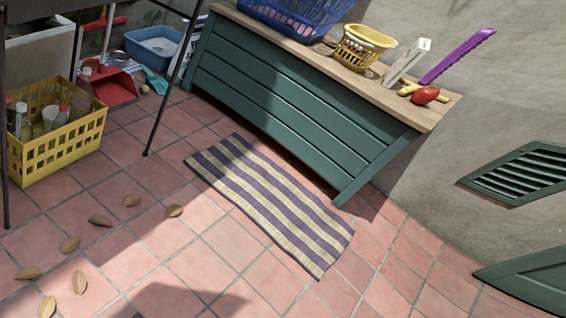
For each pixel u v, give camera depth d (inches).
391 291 44.22
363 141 43.23
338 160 47.83
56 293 40.76
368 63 40.82
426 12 41.03
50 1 21.85
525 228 44.05
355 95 40.99
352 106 42.04
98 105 47.94
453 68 41.56
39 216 46.20
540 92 38.76
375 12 44.12
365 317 41.66
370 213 52.34
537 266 42.12
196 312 40.58
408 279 45.66
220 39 52.63
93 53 69.99
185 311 40.56
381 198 54.82
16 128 48.64
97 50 69.94
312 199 51.73
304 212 50.01
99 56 69.45
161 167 52.60
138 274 42.68
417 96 38.36
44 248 43.74
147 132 56.80
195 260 44.28
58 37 50.63
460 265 48.05
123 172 51.38
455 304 43.87
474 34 38.26
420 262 47.68
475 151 43.58
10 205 46.86
